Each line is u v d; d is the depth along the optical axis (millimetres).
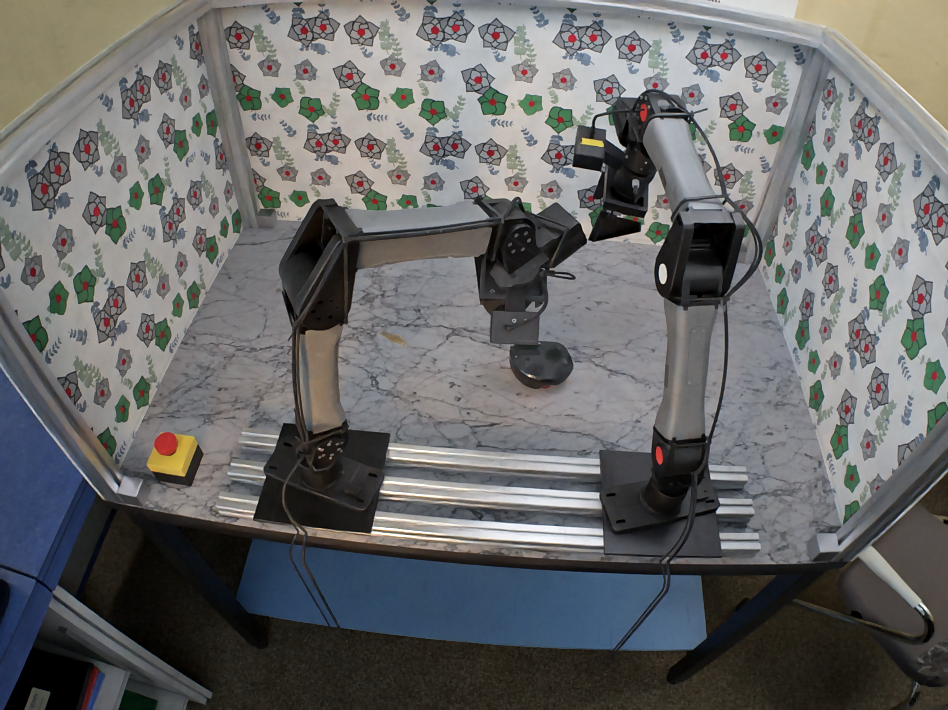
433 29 1097
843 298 989
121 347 964
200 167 1185
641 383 1136
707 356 783
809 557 885
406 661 1608
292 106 1238
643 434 1056
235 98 1219
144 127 952
